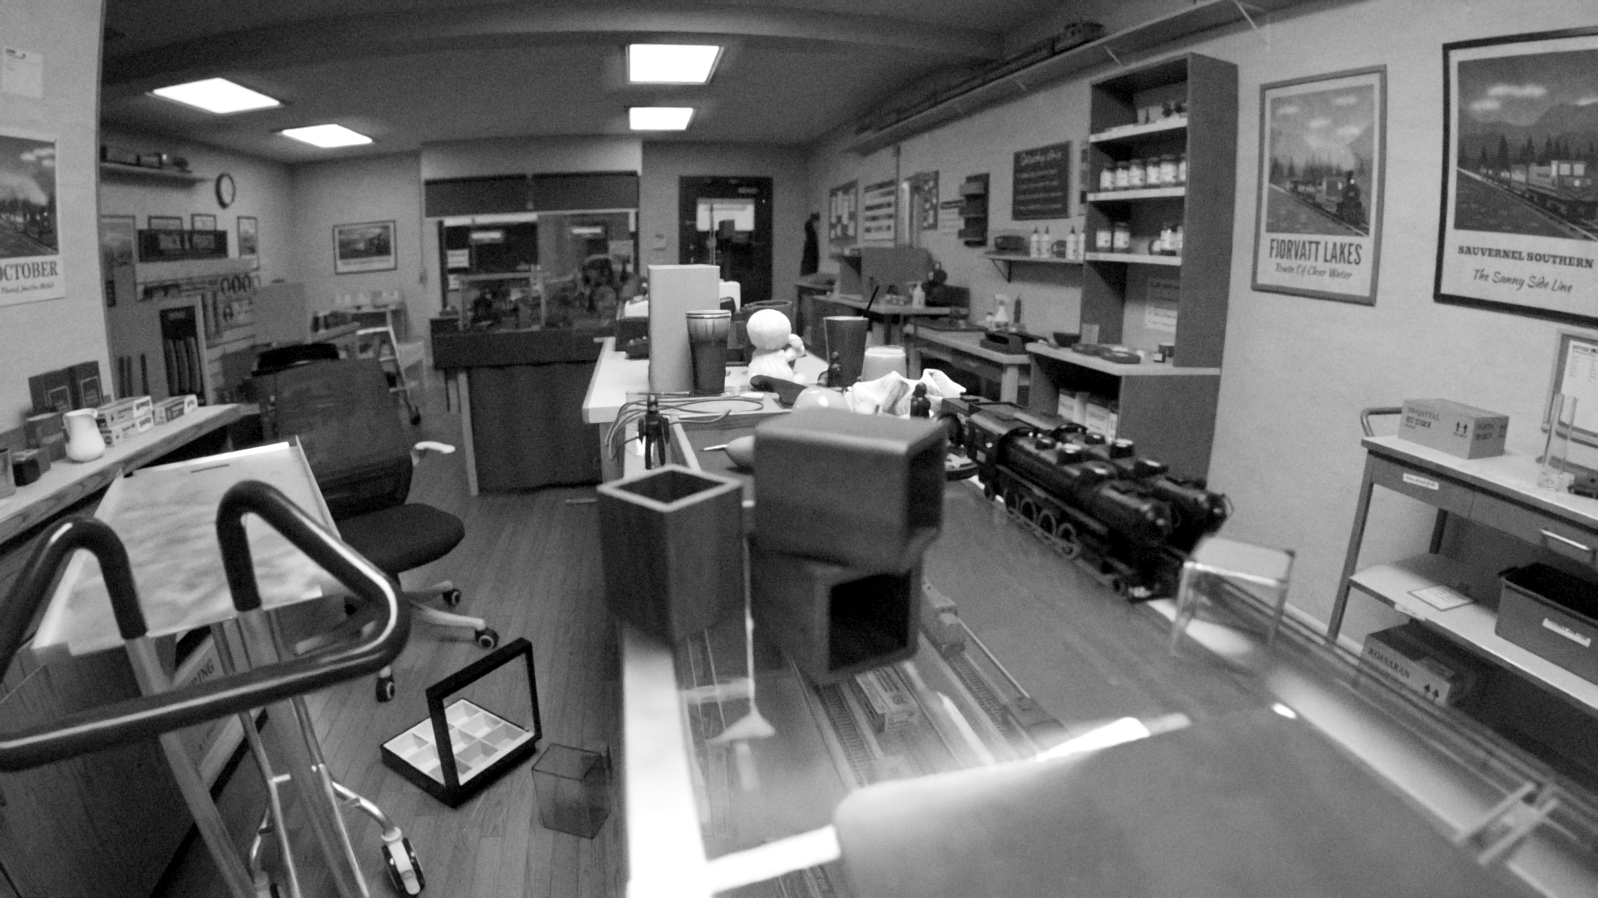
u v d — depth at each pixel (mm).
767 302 1827
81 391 1246
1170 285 2926
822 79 5476
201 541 726
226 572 531
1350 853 289
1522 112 1377
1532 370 1480
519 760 1712
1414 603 1491
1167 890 285
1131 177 2801
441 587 2430
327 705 1834
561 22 3438
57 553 387
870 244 6843
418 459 2323
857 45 3950
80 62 1192
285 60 3154
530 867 1374
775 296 9411
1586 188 1246
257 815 1361
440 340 3404
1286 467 2410
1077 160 3527
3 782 661
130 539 710
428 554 1976
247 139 5566
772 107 6610
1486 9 1398
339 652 471
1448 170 1642
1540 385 1460
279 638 1142
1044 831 329
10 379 1088
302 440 2023
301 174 7366
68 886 740
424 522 2083
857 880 301
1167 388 2643
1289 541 2406
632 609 530
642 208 8675
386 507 2289
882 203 6405
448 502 3594
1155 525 557
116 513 790
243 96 4132
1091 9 3216
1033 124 3892
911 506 501
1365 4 1790
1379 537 2021
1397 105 1773
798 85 5691
